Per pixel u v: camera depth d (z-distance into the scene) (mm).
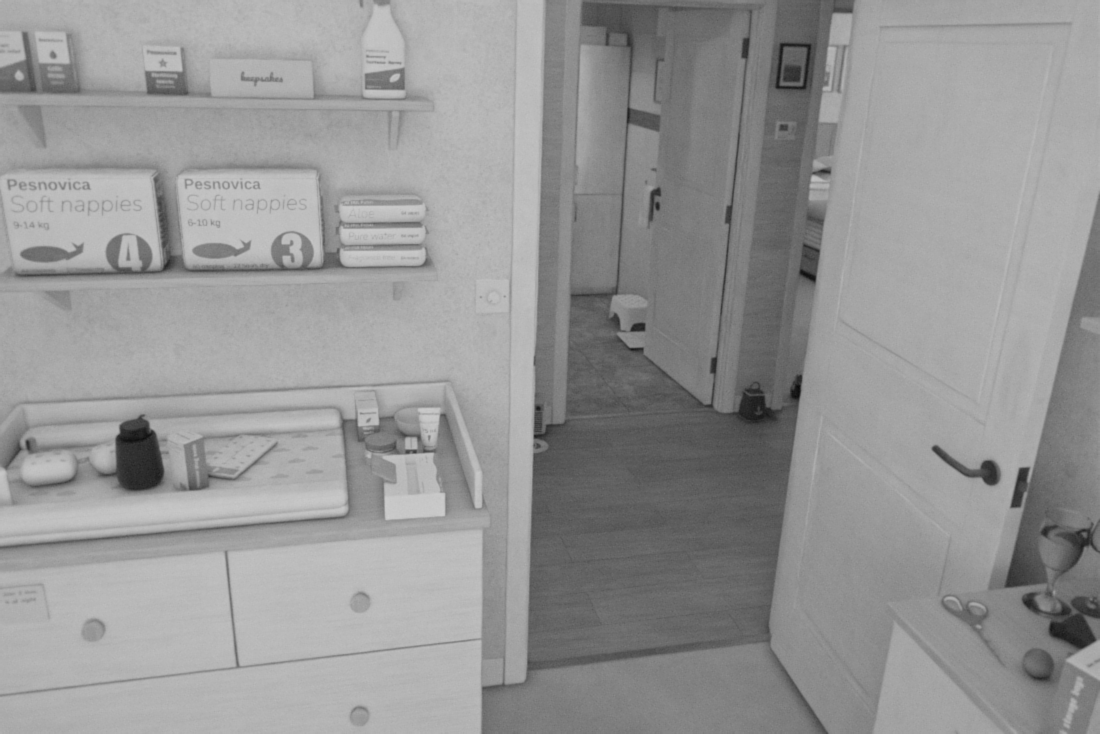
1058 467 1845
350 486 1902
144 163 1963
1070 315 1796
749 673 2736
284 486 1773
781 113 4207
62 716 1738
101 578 1661
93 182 1793
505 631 2588
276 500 1735
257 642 1781
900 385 2091
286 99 1820
